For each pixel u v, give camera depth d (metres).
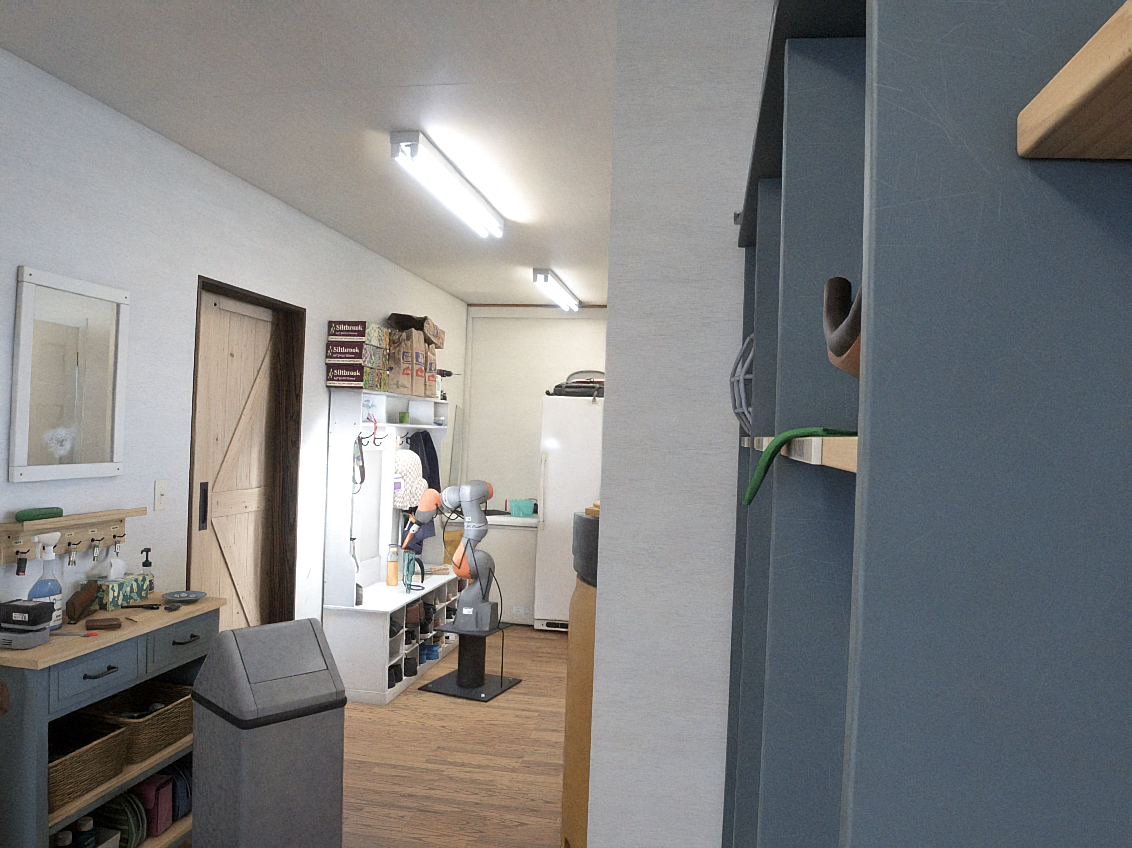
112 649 2.304
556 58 2.255
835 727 0.783
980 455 0.340
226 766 2.374
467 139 2.927
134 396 2.872
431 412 5.528
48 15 2.040
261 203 3.651
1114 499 0.331
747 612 1.242
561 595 6.011
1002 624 0.337
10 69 2.263
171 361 3.071
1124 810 0.328
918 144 0.346
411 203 3.804
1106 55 0.255
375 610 4.324
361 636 4.345
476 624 4.620
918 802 0.341
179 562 3.158
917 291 0.345
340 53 2.258
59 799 2.139
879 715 0.345
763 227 1.247
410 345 4.927
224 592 3.801
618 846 1.745
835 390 0.788
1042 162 0.337
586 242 4.477
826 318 0.625
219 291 3.497
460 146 3.003
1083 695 0.331
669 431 1.742
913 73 0.346
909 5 0.347
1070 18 0.336
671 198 1.749
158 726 2.547
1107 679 0.330
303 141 2.991
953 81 0.344
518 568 6.209
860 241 0.786
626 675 1.749
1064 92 0.288
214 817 2.425
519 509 6.245
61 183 2.486
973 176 0.342
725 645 1.716
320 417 4.309
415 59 2.286
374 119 2.756
